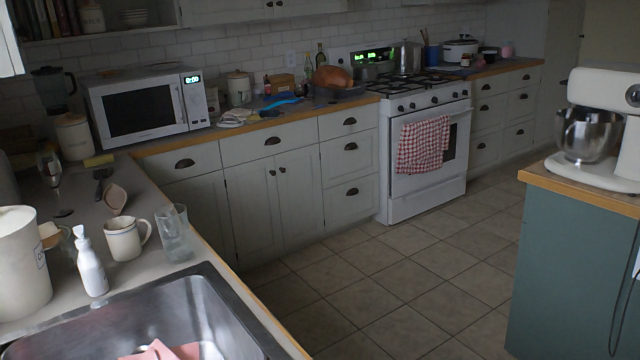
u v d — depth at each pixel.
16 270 0.898
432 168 2.992
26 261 0.914
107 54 2.347
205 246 1.175
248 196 2.421
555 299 1.550
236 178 2.347
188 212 2.248
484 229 2.932
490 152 3.587
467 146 3.181
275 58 2.914
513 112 3.609
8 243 0.871
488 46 3.956
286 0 2.495
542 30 3.553
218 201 2.317
